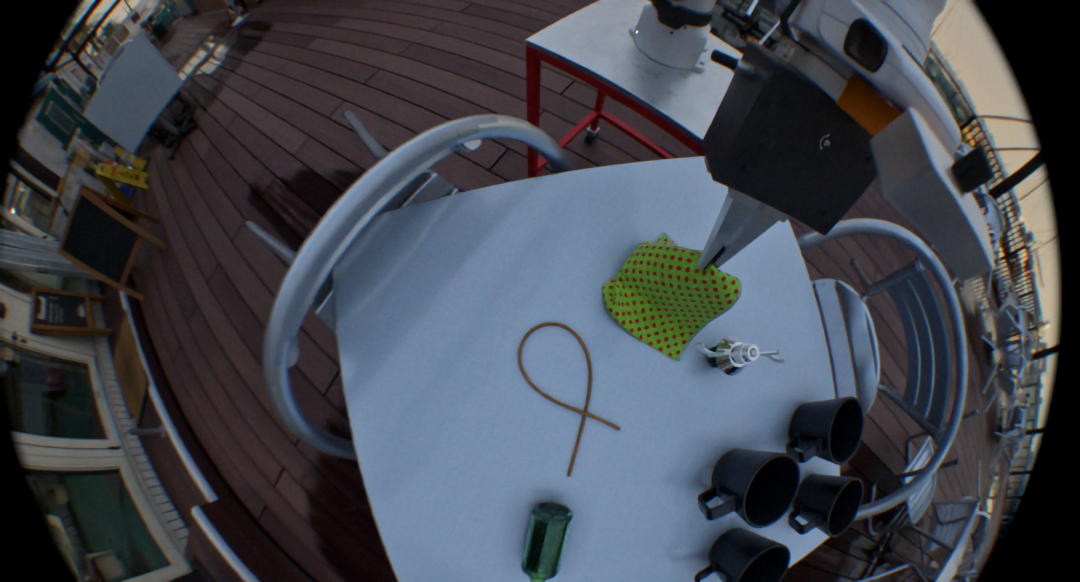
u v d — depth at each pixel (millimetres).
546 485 338
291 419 287
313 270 247
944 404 189
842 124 110
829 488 256
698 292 297
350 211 251
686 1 371
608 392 362
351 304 389
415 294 391
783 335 372
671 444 346
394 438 351
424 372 369
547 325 378
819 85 104
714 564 279
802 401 349
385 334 380
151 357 1033
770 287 388
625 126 1070
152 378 947
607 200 417
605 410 358
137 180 1271
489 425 355
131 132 909
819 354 363
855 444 251
